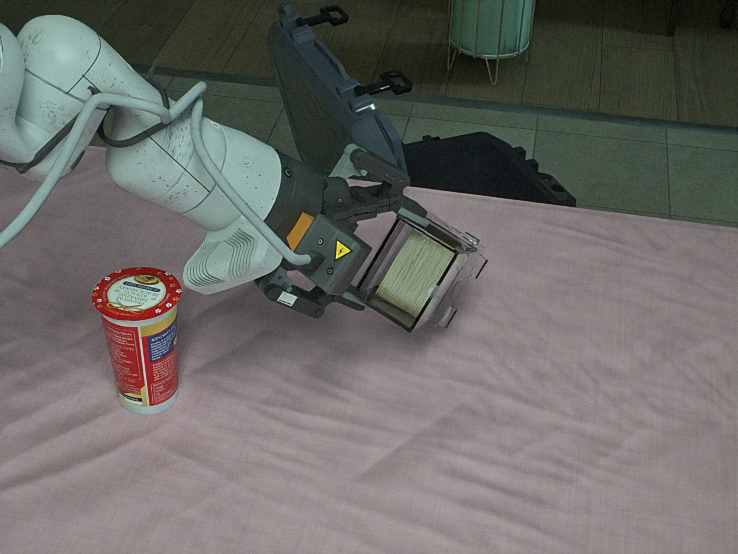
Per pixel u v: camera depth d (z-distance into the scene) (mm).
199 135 781
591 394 1031
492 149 2221
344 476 947
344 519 911
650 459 971
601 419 1007
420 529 905
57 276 1146
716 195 2629
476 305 1127
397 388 1031
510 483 945
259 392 1022
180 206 828
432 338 1086
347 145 911
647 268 1182
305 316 1107
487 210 1258
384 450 971
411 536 899
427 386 1034
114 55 756
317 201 879
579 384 1041
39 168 743
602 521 916
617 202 2596
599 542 899
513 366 1058
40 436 973
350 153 905
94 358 1052
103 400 1009
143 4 3348
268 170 848
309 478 944
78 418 991
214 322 1097
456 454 969
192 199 822
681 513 925
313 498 927
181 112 807
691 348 1085
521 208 1262
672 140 2817
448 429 992
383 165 917
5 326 1084
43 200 684
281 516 912
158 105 738
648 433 995
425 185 2240
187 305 1116
